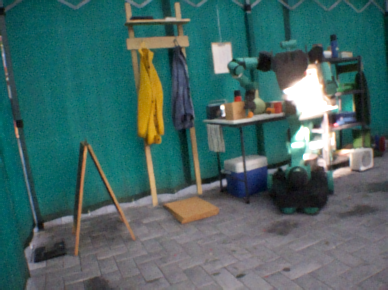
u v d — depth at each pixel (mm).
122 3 2863
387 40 4265
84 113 2827
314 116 3925
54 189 2768
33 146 2661
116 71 2907
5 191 1721
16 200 2171
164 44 2875
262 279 1598
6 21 2475
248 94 2604
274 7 3515
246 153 3546
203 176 3377
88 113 2839
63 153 2775
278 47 3582
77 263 2003
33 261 2089
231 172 2983
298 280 1545
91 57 2810
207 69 3290
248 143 3548
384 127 4497
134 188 3086
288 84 2373
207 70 3291
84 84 2799
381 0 4219
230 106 2653
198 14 3190
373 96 4335
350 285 1438
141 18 2674
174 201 3080
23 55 2554
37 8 2570
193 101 3235
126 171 3045
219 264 1805
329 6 3850
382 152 3970
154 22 2749
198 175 3166
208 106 3000
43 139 2688
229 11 3310
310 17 3760
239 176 2903
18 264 1654
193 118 2940
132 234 2256
